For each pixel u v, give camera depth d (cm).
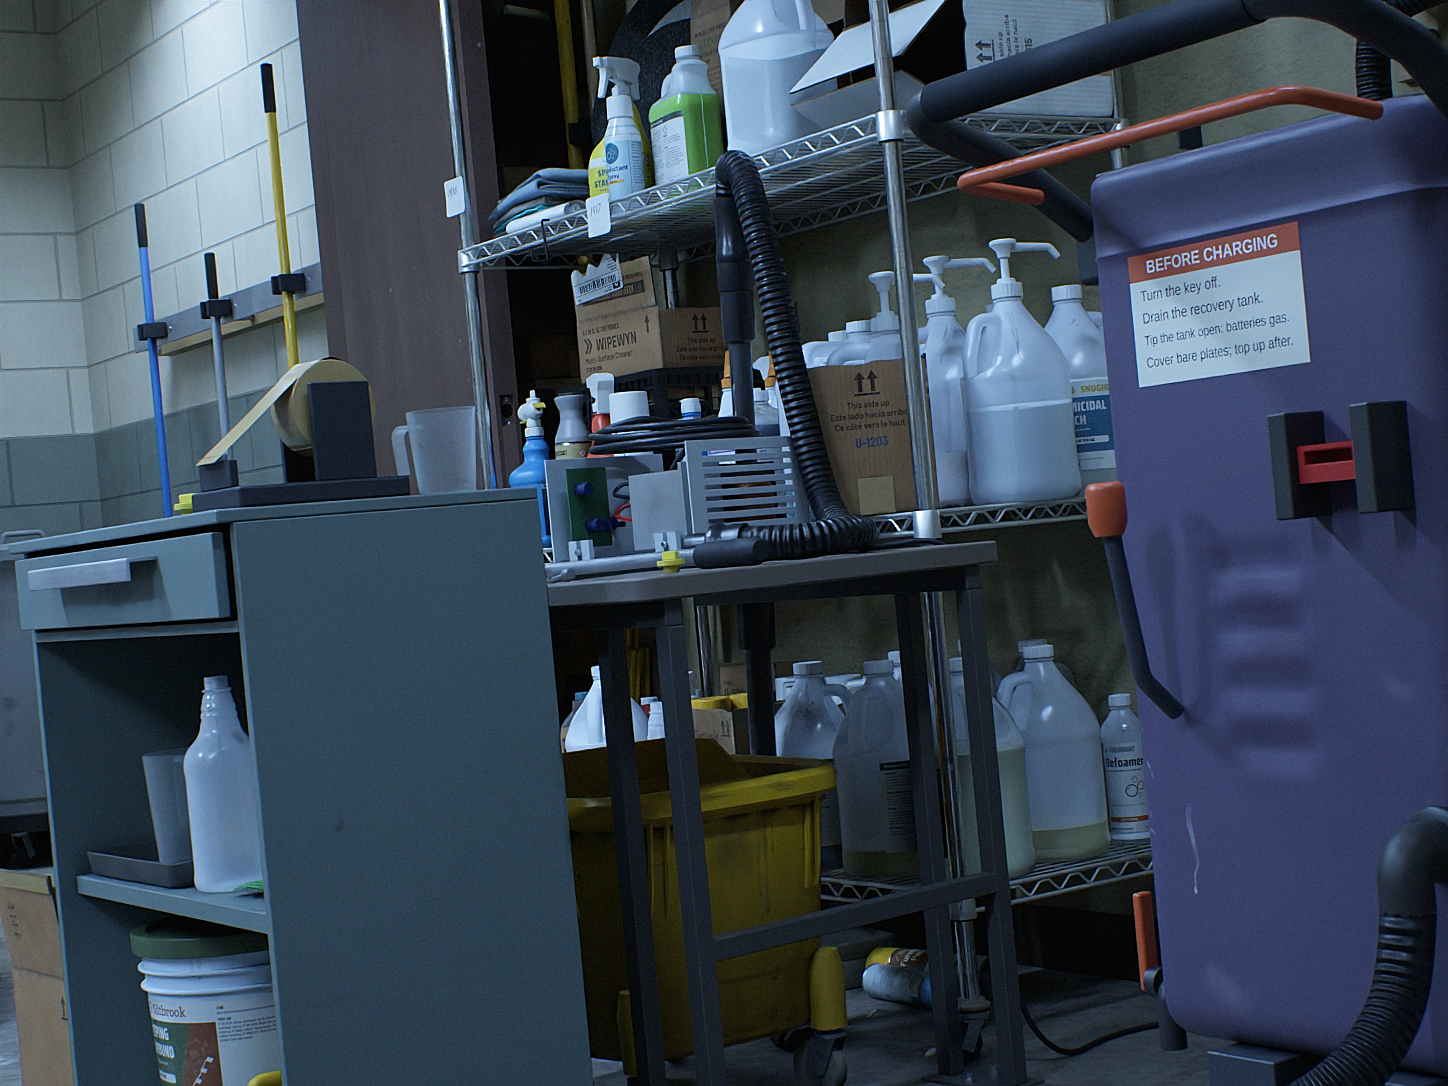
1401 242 157.8
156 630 251.2
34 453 692.9
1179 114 156.0
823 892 415.1
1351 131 160.4
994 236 364.8
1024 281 360.0
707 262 430.0
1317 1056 174.5
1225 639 174.0
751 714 335.3
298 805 234.0
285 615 234.2
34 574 267.1
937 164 358.2
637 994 269.0
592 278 401.5
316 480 240.6
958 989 342.6
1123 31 156.1
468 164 419.2
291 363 547.2
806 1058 298.2
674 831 261.6
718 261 329.4
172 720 294.2
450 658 244.5
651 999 269.2
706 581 262.9
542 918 249.2
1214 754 175.6
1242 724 173.0
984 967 347.3
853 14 338.0
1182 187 173.7
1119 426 181.3
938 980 300.8
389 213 464.1
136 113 655.0
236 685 299.3
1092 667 354.3
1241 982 175.2
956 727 317.8
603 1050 286.4
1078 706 327.9
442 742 243.5
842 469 316.7
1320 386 164.4
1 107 692.5
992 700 318.1
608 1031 285.3
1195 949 178.8
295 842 233.6
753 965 287.6
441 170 433.0
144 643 292.6
